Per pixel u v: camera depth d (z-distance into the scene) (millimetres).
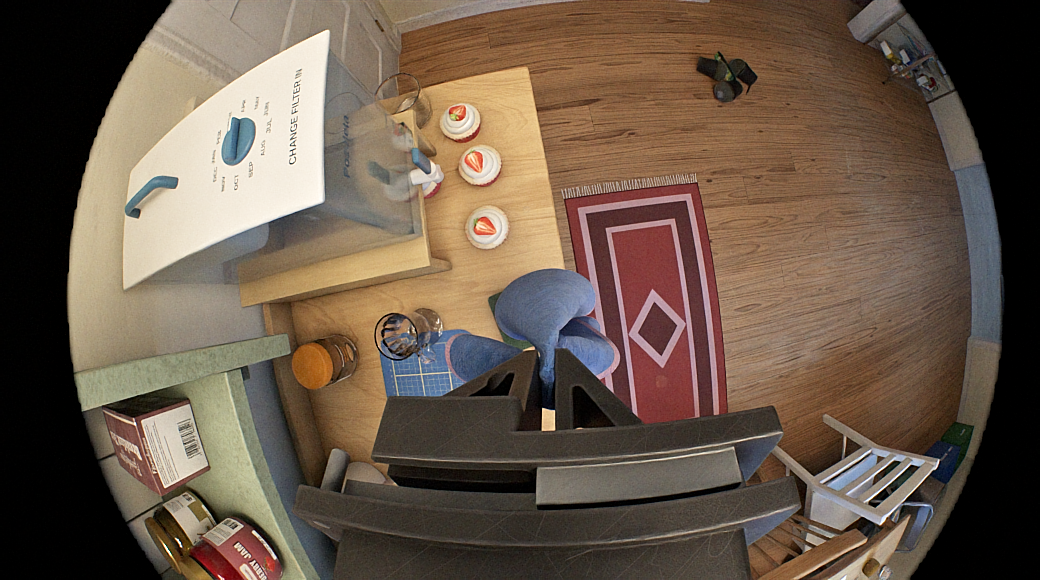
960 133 1020
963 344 1426
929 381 1458
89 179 138
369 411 637
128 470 144
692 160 1498
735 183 1493
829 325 1490
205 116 227
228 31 408
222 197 227
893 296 1466
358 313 633
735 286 1506
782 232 1490
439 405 81
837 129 1456
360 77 1125
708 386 1516
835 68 1439
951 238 1418
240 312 521
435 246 625
